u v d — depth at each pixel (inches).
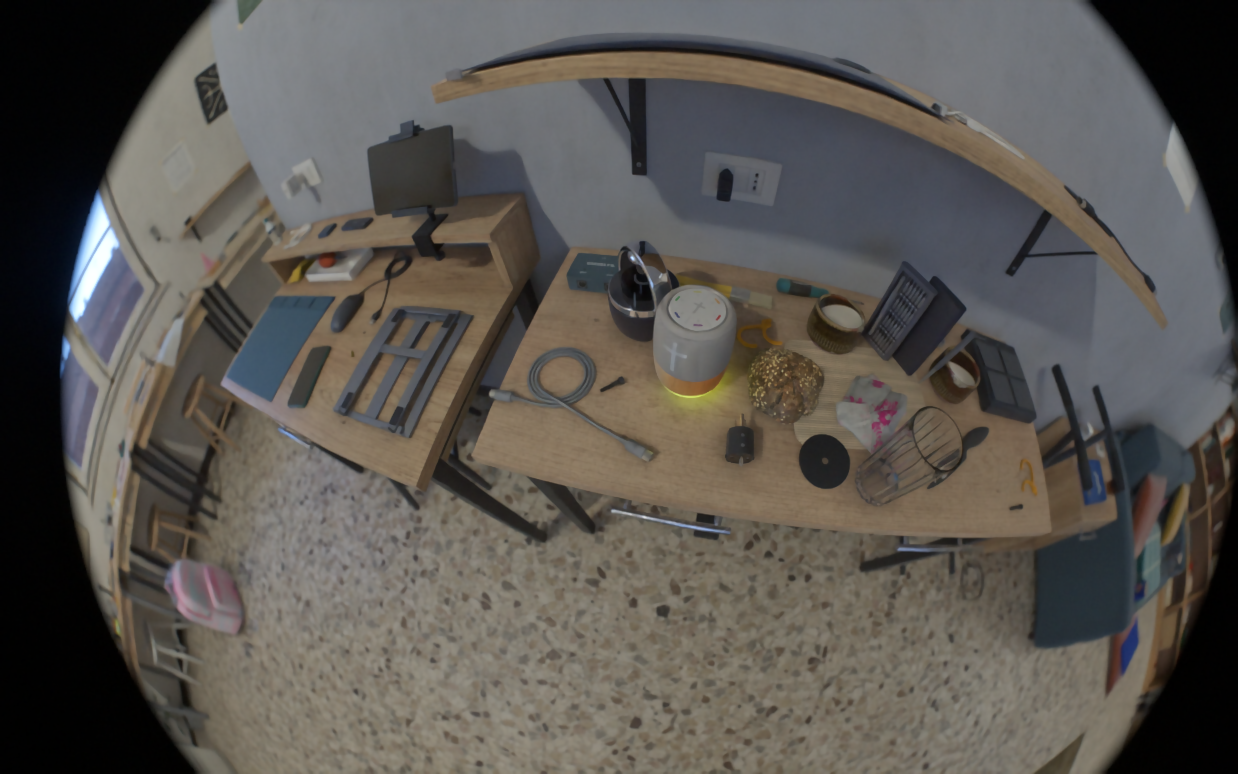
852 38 10.06
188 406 32.47
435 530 42.90
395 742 25.48
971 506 15.77
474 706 30.93
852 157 16.10
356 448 17.99
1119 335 14.14
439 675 32.58
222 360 47.44
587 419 18.86
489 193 23.18
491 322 22.77
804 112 14.75
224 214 36.44
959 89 9.60
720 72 7.17
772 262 24.43
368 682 29.90
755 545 42.54
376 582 38.13
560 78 7.87
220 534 35.94
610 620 38.07
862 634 35.37
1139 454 16.71
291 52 8.47
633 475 17.56
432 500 45.07
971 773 17.33
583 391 19.90
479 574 40.29
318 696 26.01
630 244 17.67
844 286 24.40
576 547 42.65
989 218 15.14
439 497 45.35
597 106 16.83
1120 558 14.66
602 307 23.19
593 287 23.43
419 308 23.18
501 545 42.42
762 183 19.08
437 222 20.84
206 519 36.57
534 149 19.77
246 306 52.93
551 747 28.91
